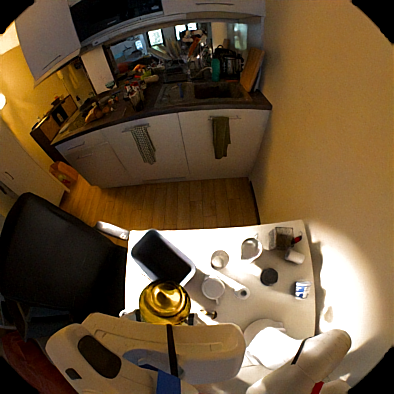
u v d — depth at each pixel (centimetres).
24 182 100.1
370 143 20.4
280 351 19.1
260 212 128.5
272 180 99.3
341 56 16.7
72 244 57.6
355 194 29.6
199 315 45.5
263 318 41.4
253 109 85.6
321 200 48.6
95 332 10.2
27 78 83.4
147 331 12.8
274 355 19.2
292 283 46.3
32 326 28.6
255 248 54.9
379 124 14.9
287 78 54.0
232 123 96.8
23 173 98.0
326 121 38.3
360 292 19.9
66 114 176.3
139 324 13.9
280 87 63.8
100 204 163.5
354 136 26.5
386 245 14.8
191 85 102.6
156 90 105.5
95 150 112.1
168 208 152.1
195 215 145.5
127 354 8.4
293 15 22.1
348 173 32.3
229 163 133.8
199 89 108.4
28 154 102.9
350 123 26.6
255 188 139.4
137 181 164.7
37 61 39.9
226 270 53.4
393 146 11.8
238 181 159.4
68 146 102.7
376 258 17.7
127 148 114.3
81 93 231.6
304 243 53.5
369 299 14.8
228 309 45.6
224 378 7.3
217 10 41.9
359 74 14.1
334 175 39.7
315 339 14.5
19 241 31.9
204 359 8.1
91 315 13.1
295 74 46.4
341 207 36.7
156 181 165.9
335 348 8.3
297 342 17.8
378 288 13.0
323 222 47.1
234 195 151.7
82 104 124.6
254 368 29.3
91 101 116.9
